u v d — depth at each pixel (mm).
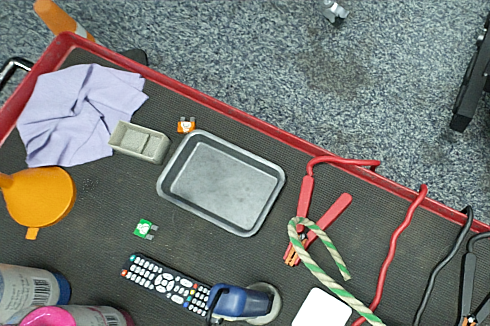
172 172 727
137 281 676
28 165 749
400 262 704
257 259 706
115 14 1830
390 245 691
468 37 1795
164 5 1841
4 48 1790
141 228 711
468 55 1774
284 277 699
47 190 694
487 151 1666
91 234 718
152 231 719
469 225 673
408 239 714
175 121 770
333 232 717
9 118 756
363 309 525
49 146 753
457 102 1220
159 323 681
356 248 710
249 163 741
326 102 1722
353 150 1669
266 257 707
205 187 735
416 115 1706
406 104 1718
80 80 760
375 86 1739
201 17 1825
